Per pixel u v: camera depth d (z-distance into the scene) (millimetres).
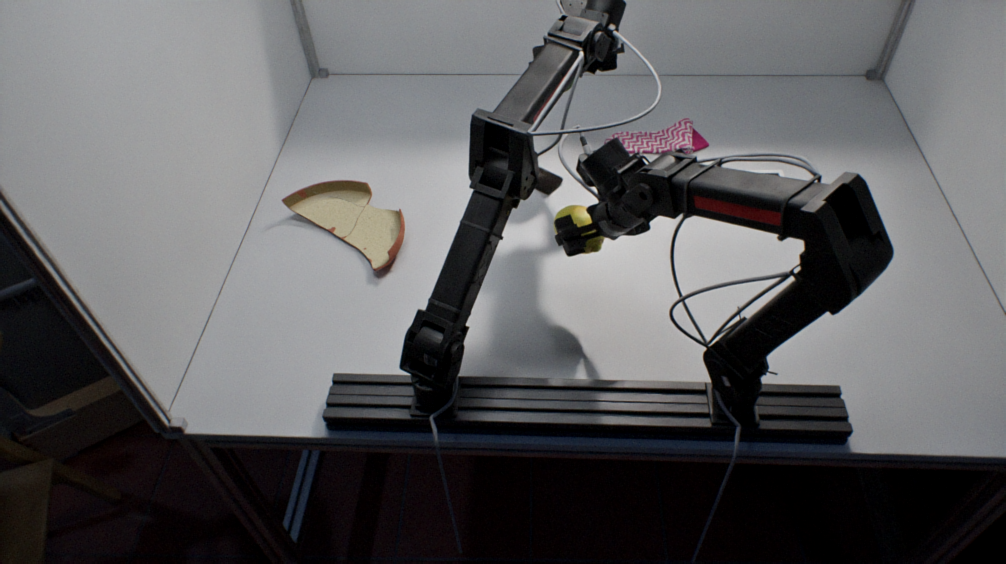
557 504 1835
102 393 1891
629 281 1290
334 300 1278
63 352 1798
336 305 1270
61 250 881
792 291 812
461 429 1080
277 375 1173
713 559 1732
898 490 1836
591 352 1187
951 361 1157
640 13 1616
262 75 1469
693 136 1554
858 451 1055
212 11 1253
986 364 1151
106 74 963
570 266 1318
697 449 1067
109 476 1920
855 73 1702
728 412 1018
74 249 905
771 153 924
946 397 1112
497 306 1259
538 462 1914
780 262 1311
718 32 1641
